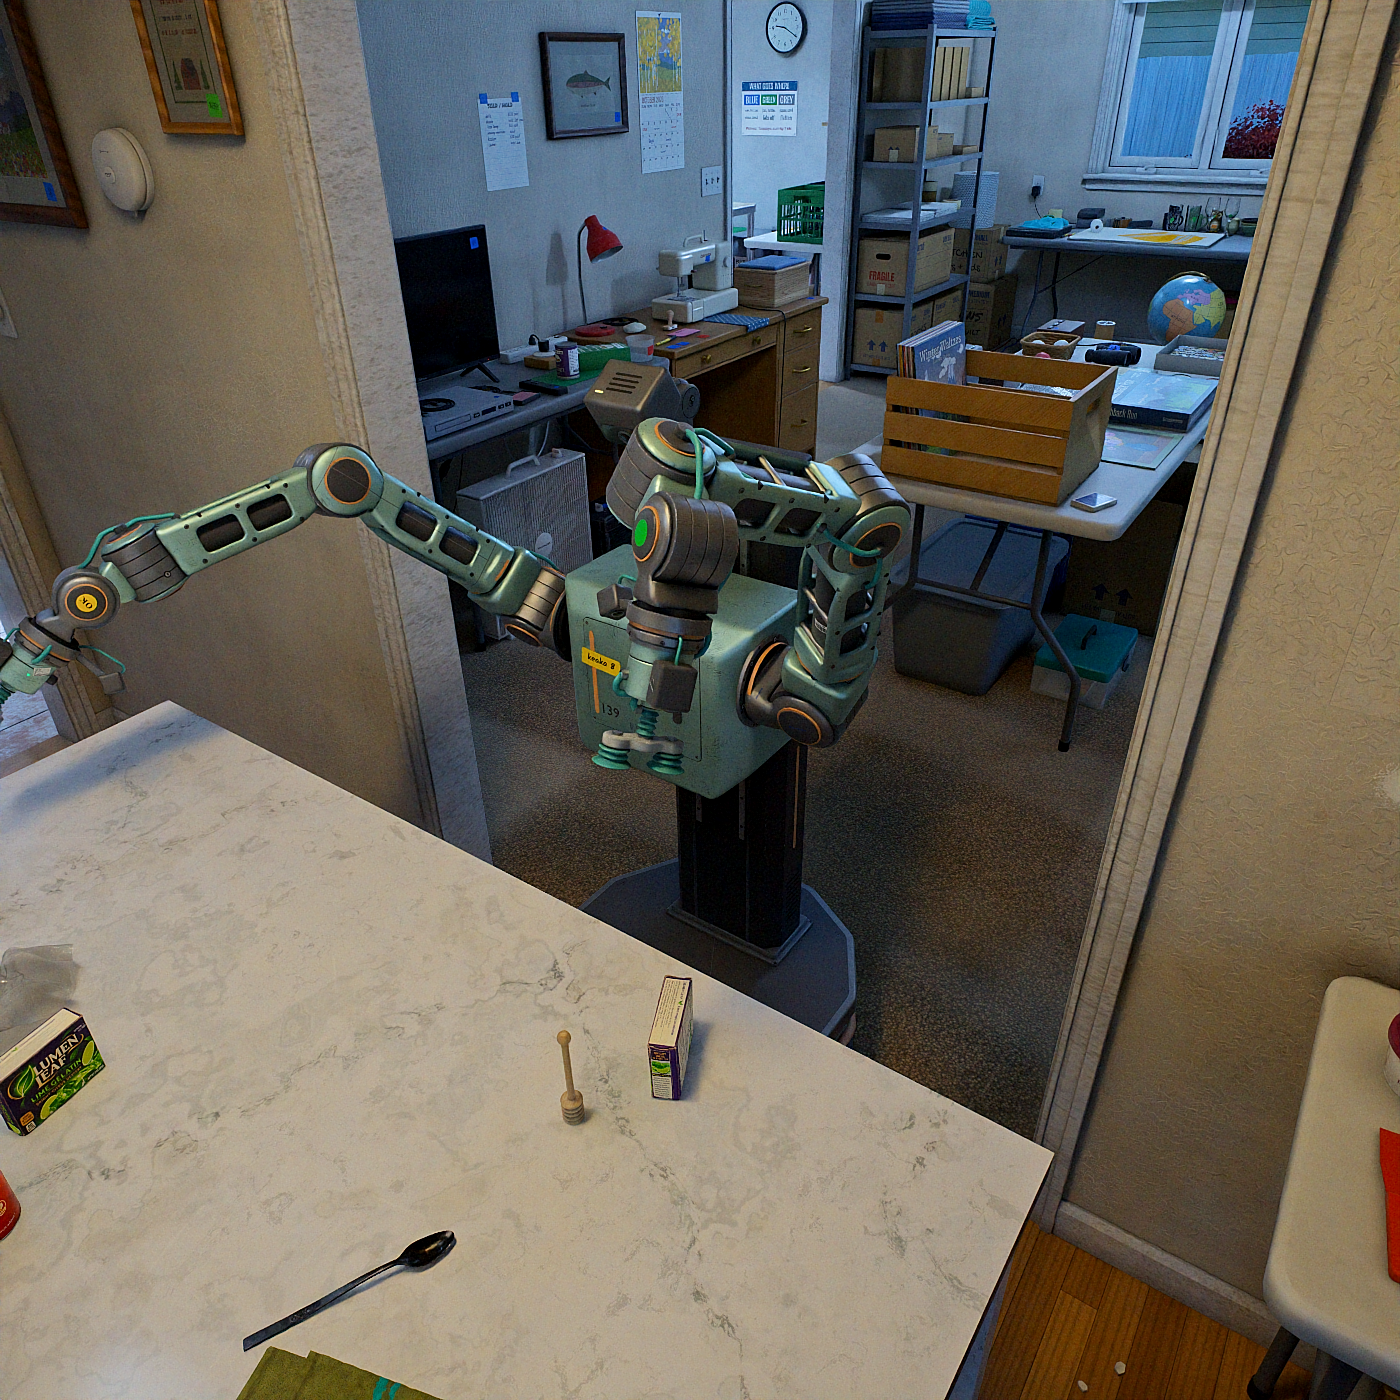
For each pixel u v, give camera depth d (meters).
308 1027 1.037
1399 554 0.981
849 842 2.532
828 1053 0.997
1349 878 1.148
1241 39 5.796
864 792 2.705
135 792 1.387
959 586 3.014
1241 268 6.182
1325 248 0.896
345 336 1.693
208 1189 0.888
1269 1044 1.301
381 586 1.943
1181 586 1.102
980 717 3.003
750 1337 0.775
